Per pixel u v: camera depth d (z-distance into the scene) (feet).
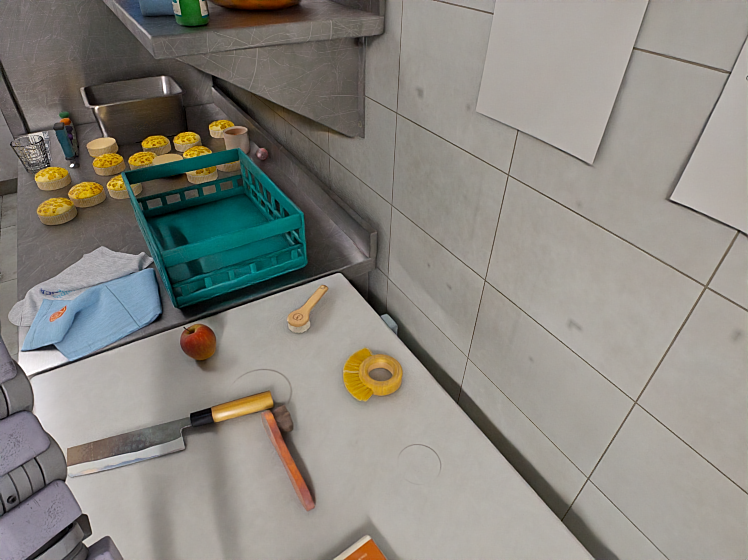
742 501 1.718
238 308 3.118
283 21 2.474
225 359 2.767
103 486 2.141
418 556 1.939
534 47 1.883
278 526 2.023
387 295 3.839
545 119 1.947
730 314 1.559
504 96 2.096
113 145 4.940
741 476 1.693
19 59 5.127
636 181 1.705
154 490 2.134
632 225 1.774
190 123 5.839
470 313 2.894
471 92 2.292
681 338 1.740
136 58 5.719
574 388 2.314
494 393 2.938
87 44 5.381
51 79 5.385
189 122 5.866
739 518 1.749
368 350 2.780
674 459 1.928
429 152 2.742
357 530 2.017
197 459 2.262
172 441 2.306
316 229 3.961
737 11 1.281
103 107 4.930
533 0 1.821
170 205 3.997
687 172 1.516
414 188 2.999
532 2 1.828
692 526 1.948
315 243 3.795
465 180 2.541
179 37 2.210
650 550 2.197
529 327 2.464
